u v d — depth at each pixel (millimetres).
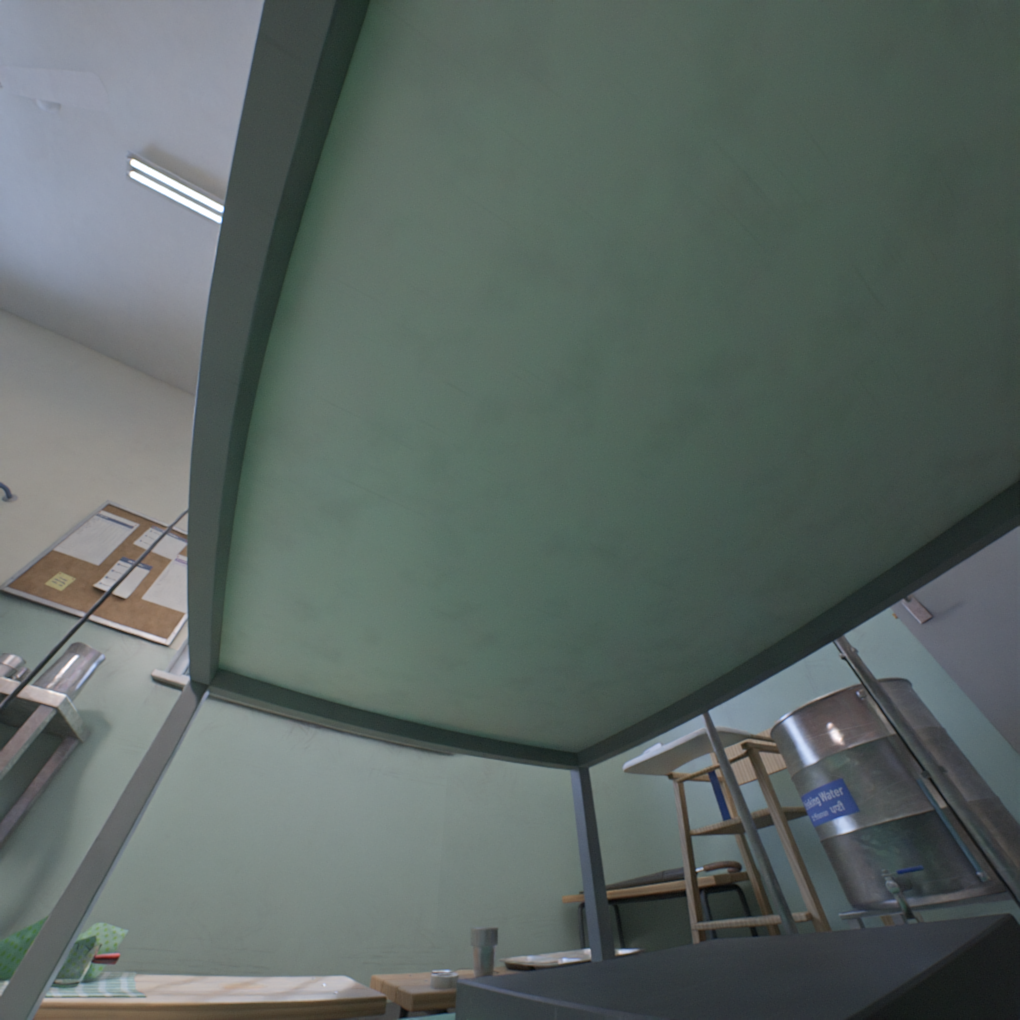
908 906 531
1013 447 431
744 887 1240
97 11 1324
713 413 398
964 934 166
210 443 353
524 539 504
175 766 1233
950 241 285
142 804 512
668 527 500
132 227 1879
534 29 210
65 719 977
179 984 556
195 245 1974
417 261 301
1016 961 158
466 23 207
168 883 1015
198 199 1767
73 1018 398
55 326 2172
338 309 321
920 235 284
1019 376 367
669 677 771
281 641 650
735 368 366
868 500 483
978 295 313
